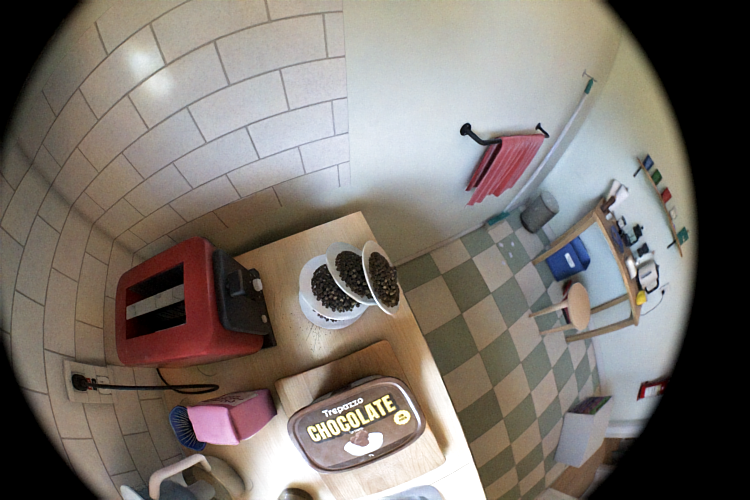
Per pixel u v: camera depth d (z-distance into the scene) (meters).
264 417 0.223
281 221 0.536
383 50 0.240
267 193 0.430
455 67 0.286
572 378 0.694
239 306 0.248
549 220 1.190
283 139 0.334
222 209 0.410
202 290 0.205
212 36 0.137
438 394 0.277
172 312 0.217
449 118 0.414
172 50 0.122
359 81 0.284
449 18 0.184
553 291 1.117
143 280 0.213
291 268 0.411
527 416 0.685
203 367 0.310
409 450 0.212
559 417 0.551
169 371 0.296
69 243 0.146
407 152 0.482
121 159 0.192
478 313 1.146
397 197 0.648
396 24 0.198
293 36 0.184
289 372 0.314
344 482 0.184
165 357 0.164
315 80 0.259
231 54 0.173
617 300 0.523
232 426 0.157
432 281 1.283
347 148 0.408
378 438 0.174
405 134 0.426
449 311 1.177
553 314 1.027
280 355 0.329
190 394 0.272
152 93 0.153
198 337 0.177
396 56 0.253
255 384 0.301
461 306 1.183
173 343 0.171
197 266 0.219
